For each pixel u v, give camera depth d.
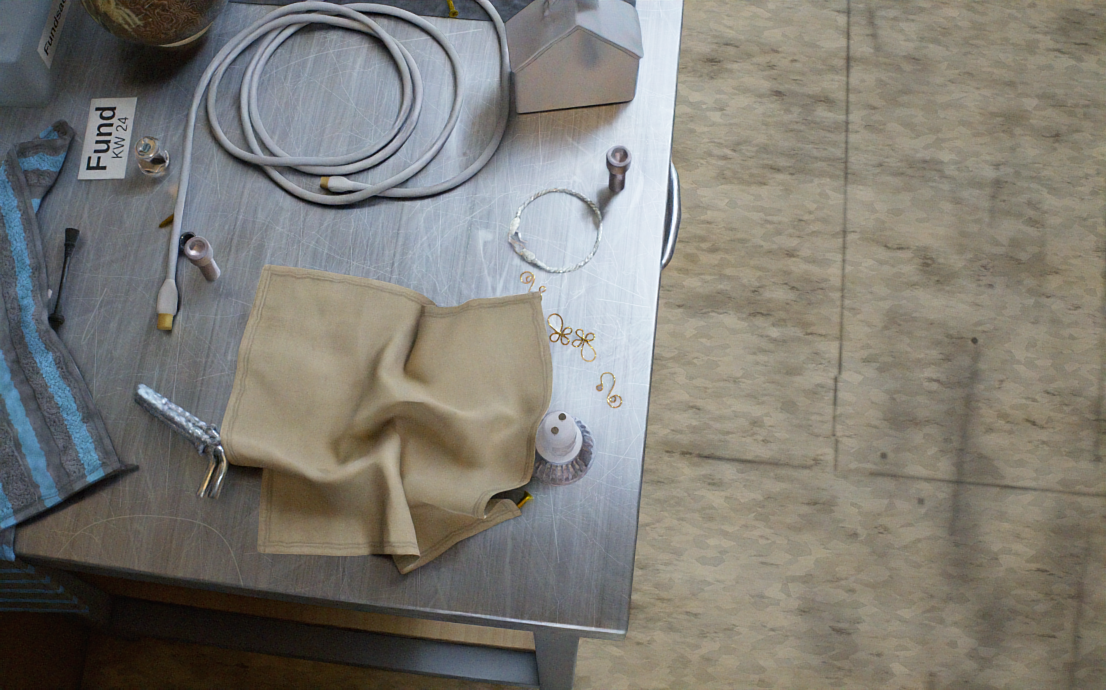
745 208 1.918
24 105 0.964
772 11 2.037
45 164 0.932
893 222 1.913
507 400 0.892
